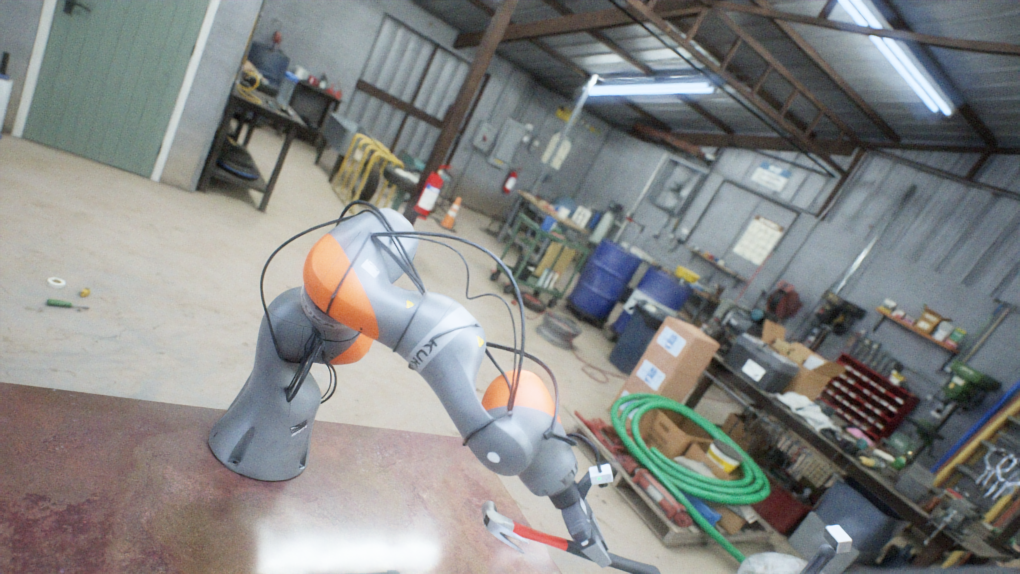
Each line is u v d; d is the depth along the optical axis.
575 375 5.765
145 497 1.260
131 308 3.249
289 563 1.286
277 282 4.402
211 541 1.242
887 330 7.477
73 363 2.670
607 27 7.075
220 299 3.788
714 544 4.075
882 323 7.535
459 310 1.048
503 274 8.021
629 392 5.200
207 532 1.257
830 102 7.632
